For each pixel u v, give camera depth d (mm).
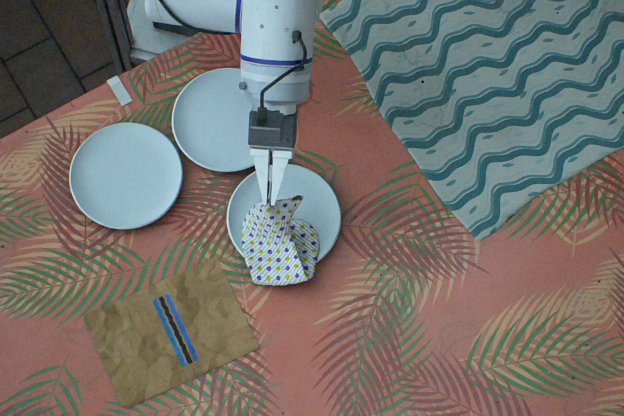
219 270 2180
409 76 2284
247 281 2176
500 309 2165
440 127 2256
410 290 2173
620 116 2264
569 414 2115
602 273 2184
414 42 2302
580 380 2132
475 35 2307
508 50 2299
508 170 2234
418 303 2167
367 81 2280
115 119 2258
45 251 2189
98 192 2212
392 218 2209
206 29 2311
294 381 2128
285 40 1992
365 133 2253
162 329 2150
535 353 2144
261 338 2148
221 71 2268
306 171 2216
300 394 2122
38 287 2171
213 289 2170
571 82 2282
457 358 2141
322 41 2303
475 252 2193
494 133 2254
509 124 2259
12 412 2111
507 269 2185
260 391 2123
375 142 2249
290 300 2167
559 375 2134
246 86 2018
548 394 2125
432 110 2265
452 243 2197
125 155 2231
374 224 2206
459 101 2271
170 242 2195
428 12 2319
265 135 1962
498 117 2263
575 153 2244
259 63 2004
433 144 2247
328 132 2253
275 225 2123
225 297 2167
